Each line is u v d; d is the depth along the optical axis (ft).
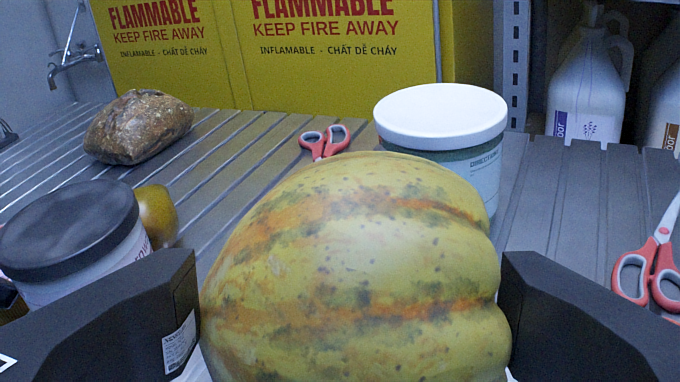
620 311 0.301
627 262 1.380
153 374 0.348
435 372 0.330
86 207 1.290
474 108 1.513
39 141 2.942
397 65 2.746
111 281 0.346
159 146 2.461
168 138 2.499
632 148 1.961
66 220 1.244
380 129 1.503
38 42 5.976
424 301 0.337
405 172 0.394
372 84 2.879
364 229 0.349
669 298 1.248
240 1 2.957
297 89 3.129
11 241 1.187
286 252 0.355
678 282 1.266
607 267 1.398
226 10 3.018
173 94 3.639
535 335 0.346
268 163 2.242
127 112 2.360
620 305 0.309
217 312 0.391
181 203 2.071
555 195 1.752
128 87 3.825
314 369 0.329
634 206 1.626
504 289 0.399
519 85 2.486
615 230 1.535
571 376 0.316
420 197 0.377
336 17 2.747
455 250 0.348
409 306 0.334
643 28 3.260
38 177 2.469
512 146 2.099
